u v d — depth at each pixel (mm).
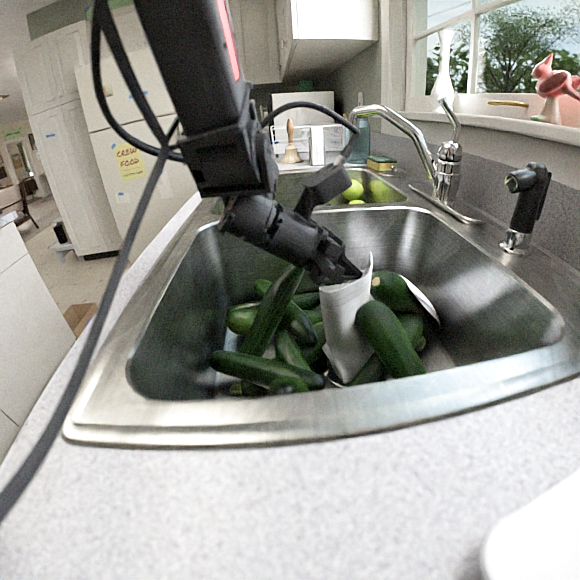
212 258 496
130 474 137
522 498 110
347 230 515
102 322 160
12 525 97
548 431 138
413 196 557
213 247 493
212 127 199
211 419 169
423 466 137
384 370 366
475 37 458
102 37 1566
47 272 2445
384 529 111
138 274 344
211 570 98
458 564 91
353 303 365
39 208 5753
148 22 125
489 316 337
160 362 269
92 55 133
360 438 156
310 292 575
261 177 256
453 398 168
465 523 107
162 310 293
